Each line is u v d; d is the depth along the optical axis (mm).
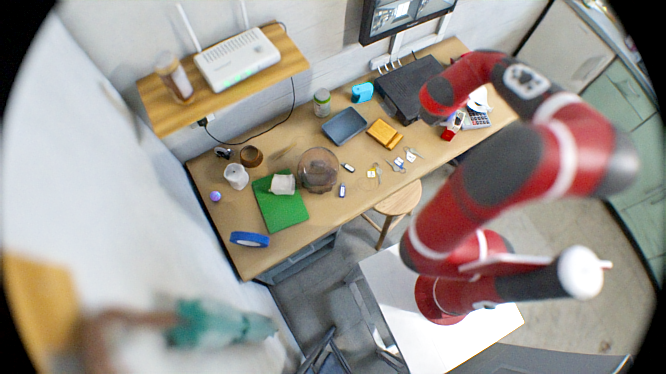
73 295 219
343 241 1779
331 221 1050
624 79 1386
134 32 617
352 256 1751
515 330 1636
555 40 1659
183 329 351
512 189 356
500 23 1536
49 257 233
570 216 1891
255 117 1129
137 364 278
